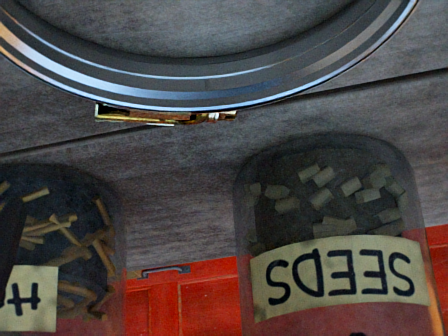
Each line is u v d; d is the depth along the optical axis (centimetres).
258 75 20.4
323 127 25.8
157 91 20.3
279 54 20.4
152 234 34.3
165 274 246.8
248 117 24.9
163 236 34.6
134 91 20.1
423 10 20.0
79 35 20.1
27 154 26.6
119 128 24.9
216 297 239.4
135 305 246.0
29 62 18.2
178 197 30.5
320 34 19.7
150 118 20.5
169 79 20.7
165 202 30.9
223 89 20.5
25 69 18.2
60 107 23.4
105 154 26.6
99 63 19.9
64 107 23.5
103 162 27.2
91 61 19.7
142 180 28.8
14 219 9.9
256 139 26.3
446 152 28.2
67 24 19.6
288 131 25.9
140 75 20.5
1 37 17.3
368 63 22.2
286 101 24.5
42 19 19.2
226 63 20.9
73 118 24.1
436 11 20.0
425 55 22.0
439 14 20.2
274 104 24.6
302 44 20.1
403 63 22.3
